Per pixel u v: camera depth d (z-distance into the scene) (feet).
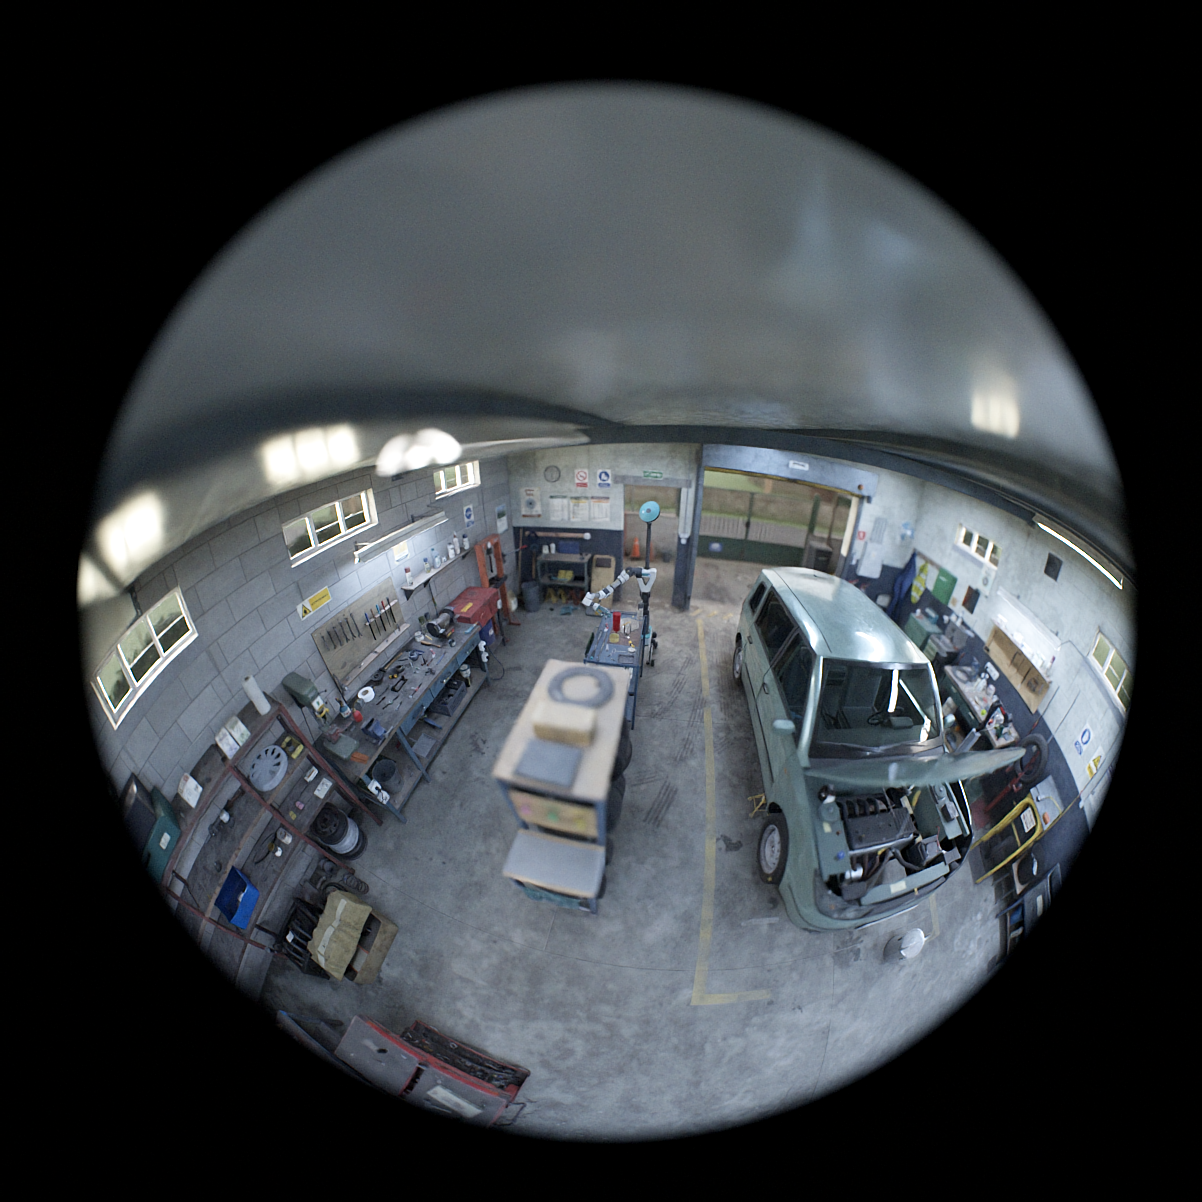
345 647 7.421
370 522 8.318
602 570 17.961
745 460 12.910
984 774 5.559
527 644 15.318
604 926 5.283
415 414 1.796
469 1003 2.933
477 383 2.101
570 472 15.872
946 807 3.762
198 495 1.083
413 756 7.860
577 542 17.702
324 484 5.989
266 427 0.752
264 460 1.604
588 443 7.388
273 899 2.674
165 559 1.759
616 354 1.826
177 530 1.329
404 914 4.679
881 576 14.904
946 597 10.113
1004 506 4.685
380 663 9.003
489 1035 2.193
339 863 4.841
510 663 14.053
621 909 5.692
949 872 2.482
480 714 11.358
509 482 16.653
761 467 12.895
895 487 12.308
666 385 3.127
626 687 5.847
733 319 1.084
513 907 5.564
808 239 0.331
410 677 8.782
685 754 9.980
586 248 0.542
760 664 9.401
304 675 5.956
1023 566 5.040
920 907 3.284
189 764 1.935
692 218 0.372
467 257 0.475
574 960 4.442
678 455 14.500
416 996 2.642
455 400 2.185
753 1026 2.251
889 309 0.508
